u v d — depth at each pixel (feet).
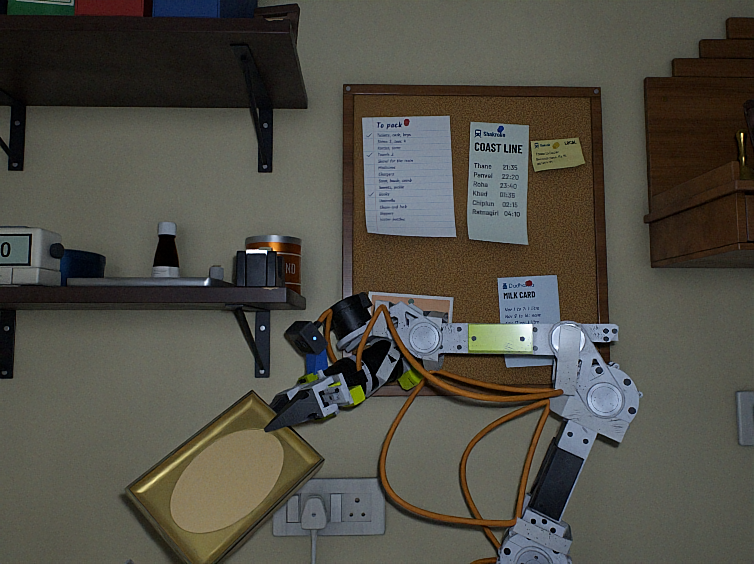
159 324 3.046
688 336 3.129
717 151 3.180
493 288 3.085
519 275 3.095
